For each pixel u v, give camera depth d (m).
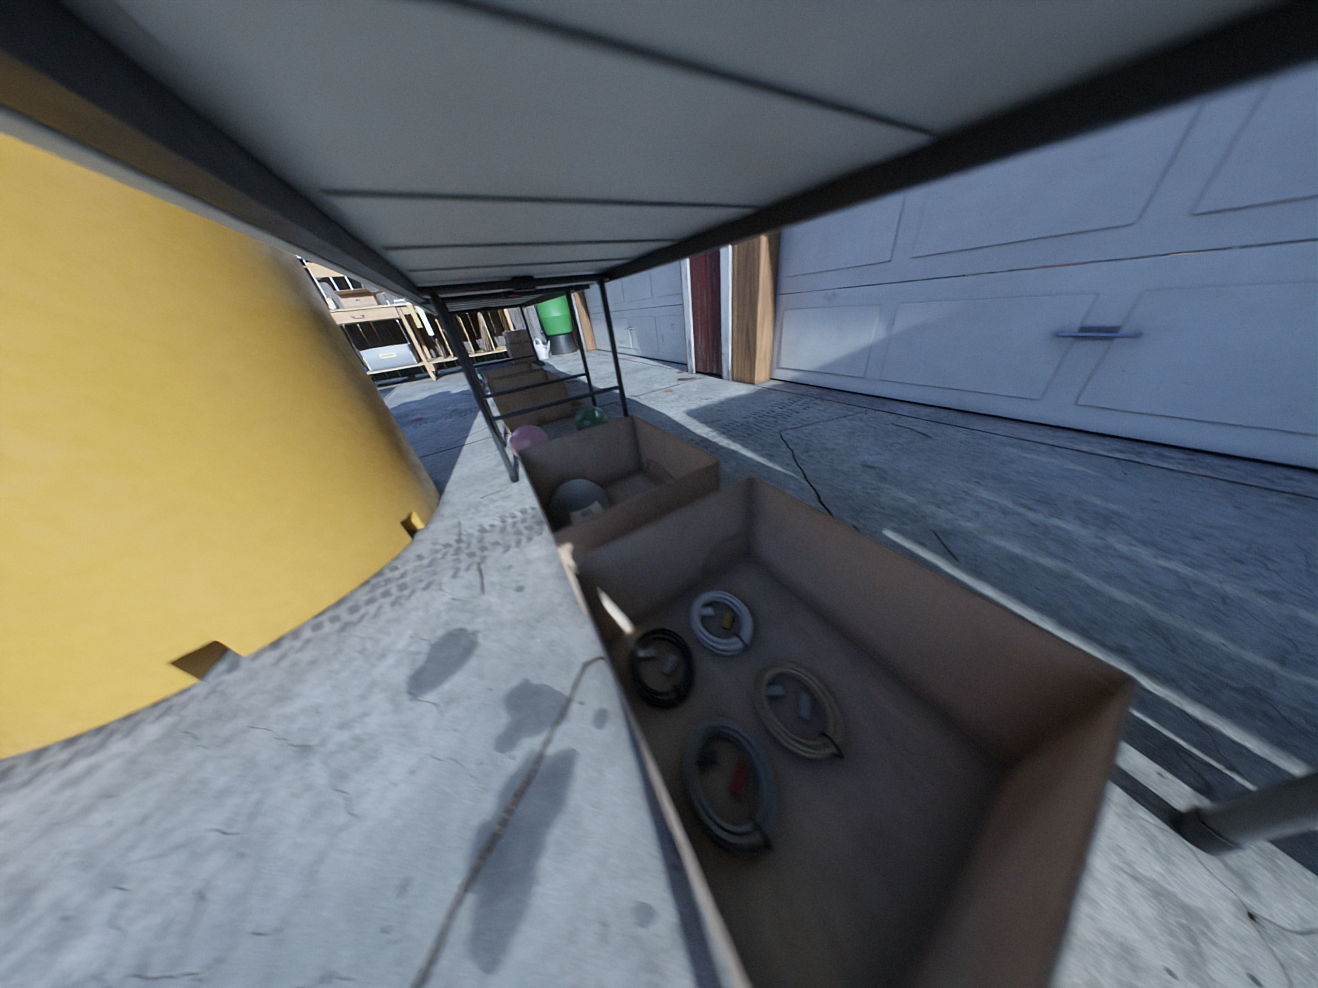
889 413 1.356
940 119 0.288
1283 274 0.703
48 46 0.099
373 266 0.438
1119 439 0.973
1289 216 0.679
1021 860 0.234
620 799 0.391
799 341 1.788
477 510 1.040
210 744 0.501
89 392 0.458
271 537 0.638
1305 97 0.630
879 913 0.297
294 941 0.326
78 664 0.505
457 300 1.220
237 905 0.351
